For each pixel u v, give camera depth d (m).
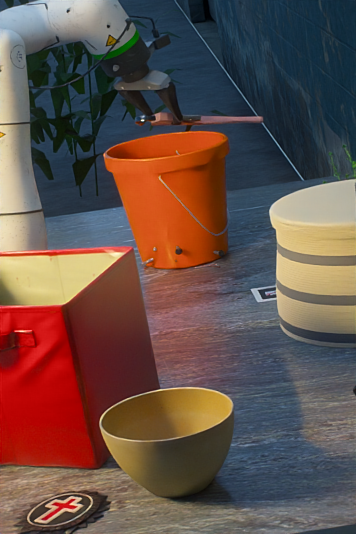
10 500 1.909
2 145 2.243
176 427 1.938
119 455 1.807
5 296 2.221
